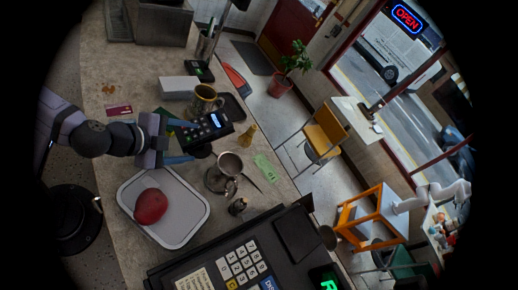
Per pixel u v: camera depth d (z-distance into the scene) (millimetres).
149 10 740
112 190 505
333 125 1603
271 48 3388
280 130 2518
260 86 2859
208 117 616
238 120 856
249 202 678
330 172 2520
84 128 300
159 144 422
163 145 432
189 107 717
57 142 293
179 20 847
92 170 1313
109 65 714
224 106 878
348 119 1880
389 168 2340
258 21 3448
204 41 904
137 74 755
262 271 392
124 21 876
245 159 772
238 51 3128
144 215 400
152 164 439
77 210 1037
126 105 658
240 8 631
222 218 606
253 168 766
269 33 3346
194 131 591
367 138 1858
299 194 801
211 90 717
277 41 3257
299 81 3104
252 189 712
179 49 960
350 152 2710
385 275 2011
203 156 686
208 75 903
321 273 390
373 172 2512
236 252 402
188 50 987
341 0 2269
